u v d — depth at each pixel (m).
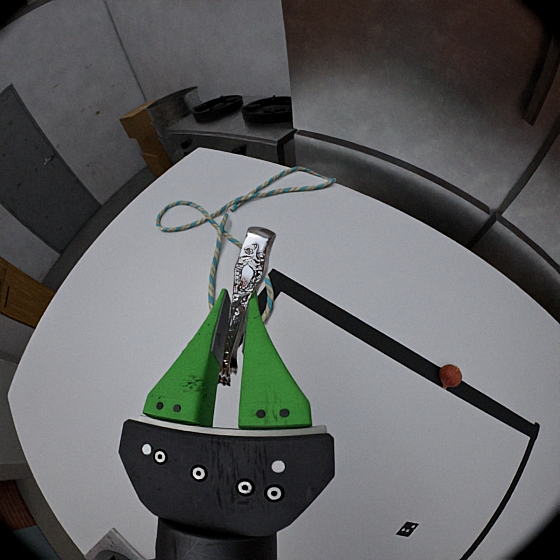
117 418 0.273
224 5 0.586
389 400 0.257
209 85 1.287
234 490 0.054
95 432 0.255
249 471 0.061
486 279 0.317
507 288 0.295
